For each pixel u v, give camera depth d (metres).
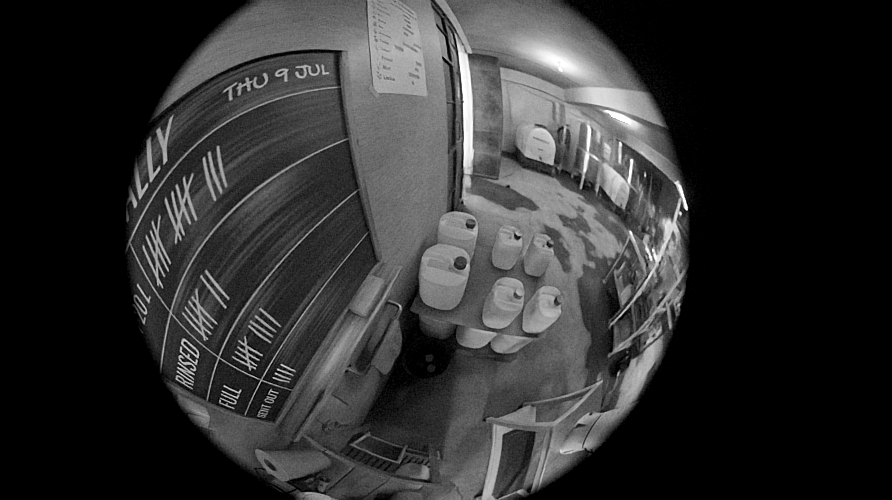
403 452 0.368
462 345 0.998
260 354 0.168
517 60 1.883
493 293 0.663
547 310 0.526
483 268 1.021
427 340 1.022
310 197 0.262
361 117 0.330
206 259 0.096
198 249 0.081
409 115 0.525
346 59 0.189
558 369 0.693
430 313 0.847
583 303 1.058
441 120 0.870
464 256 0.772
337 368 0.305
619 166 1.940
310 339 0.299
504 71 3.034
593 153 2.184
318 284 0.315
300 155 0.218
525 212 2.331
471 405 0.740
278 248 0.219
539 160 3.479
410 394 0.881
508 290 0.631
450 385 0.906
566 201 2.573
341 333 0.378
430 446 0.456
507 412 0.591
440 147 0.944
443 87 0.793
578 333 0.849
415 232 0.832
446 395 0.846
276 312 0.219
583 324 0.886
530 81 2.788
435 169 0.931
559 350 0.833
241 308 0.151
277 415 0.134
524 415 0.414
